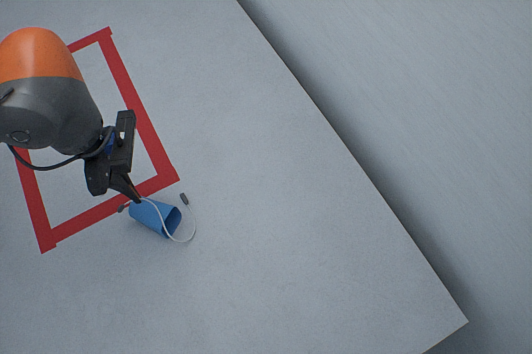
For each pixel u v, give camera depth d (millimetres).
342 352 851
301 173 1024
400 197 1038
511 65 546
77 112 663
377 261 928
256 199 1000
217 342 869
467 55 614
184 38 1222
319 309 890
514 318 807
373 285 906
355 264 927
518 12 494
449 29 622
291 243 953
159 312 898
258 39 1208
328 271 923
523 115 568
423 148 846
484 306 897
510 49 535
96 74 1181
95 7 1302
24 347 871
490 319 896
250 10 1363
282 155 1046
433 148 814
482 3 539
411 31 706
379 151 1028
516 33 513
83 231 982
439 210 898
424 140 830
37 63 591
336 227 964
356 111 1039
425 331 860
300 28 1096
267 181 1019
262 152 1052
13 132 594
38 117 590
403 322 871
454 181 799
